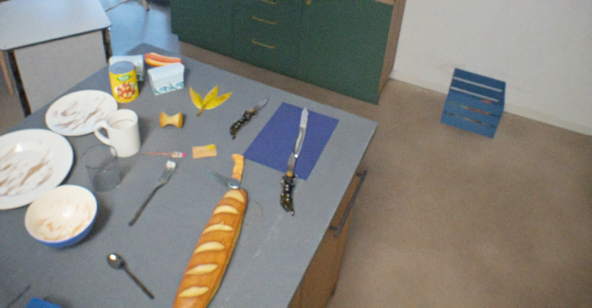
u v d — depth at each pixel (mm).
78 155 1088
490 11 2676
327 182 1088
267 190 1051
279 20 2819
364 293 1727
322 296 1405
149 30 3482
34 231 833
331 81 2842
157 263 852
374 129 1277
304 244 926
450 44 2874
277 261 884
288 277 854
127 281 809
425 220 2076
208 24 3088
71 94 1270
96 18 1798
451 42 2865
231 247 869
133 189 1014
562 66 2615
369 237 1975
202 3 3033
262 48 2970
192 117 1262
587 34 2477
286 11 2768
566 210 2149
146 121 1229
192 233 925
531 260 1884
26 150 1071
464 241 1975
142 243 889
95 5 1900
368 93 2761
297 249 913
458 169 2392
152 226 930
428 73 3026
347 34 2652
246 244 914
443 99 2963
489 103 2551
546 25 2563
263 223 966
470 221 2079
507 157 2493
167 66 1355
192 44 3336
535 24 2589
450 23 2816
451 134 2651
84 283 791
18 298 739
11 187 961
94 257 844
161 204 985
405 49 3026
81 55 1748
